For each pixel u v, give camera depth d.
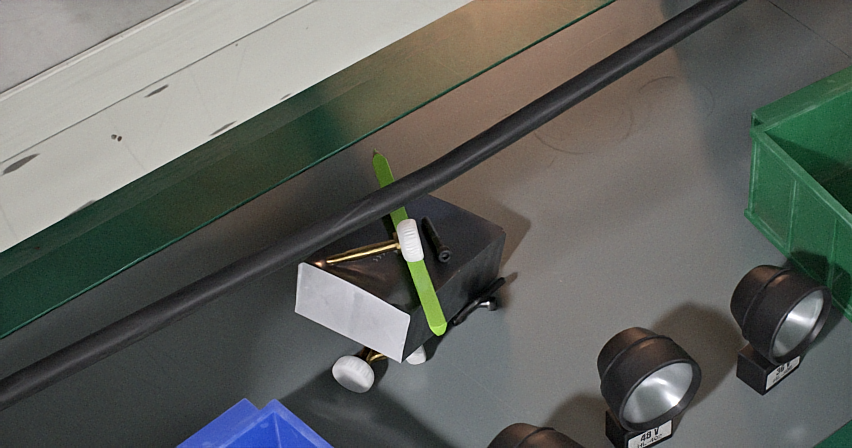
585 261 1.177
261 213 1.225
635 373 1.015
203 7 0.560
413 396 1.114
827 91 1.157
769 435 1.076
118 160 0.575
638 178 1.223
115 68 0.553
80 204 0.575
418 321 1.086
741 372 1.099
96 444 1.105
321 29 0.596
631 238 1.188
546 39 1.322
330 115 1.283
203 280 0.651
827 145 1.179
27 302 1.184
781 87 1.273
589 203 1.211
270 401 1.021
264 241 1.208
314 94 1.298
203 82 0.578
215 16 0.565
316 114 1.284
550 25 1.331
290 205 1.228
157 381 1.134
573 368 1.120
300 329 1.155
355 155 1.256
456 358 1.131
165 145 0.583
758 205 1.174
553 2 1.348
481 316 1.152
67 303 1.183
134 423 1.114
